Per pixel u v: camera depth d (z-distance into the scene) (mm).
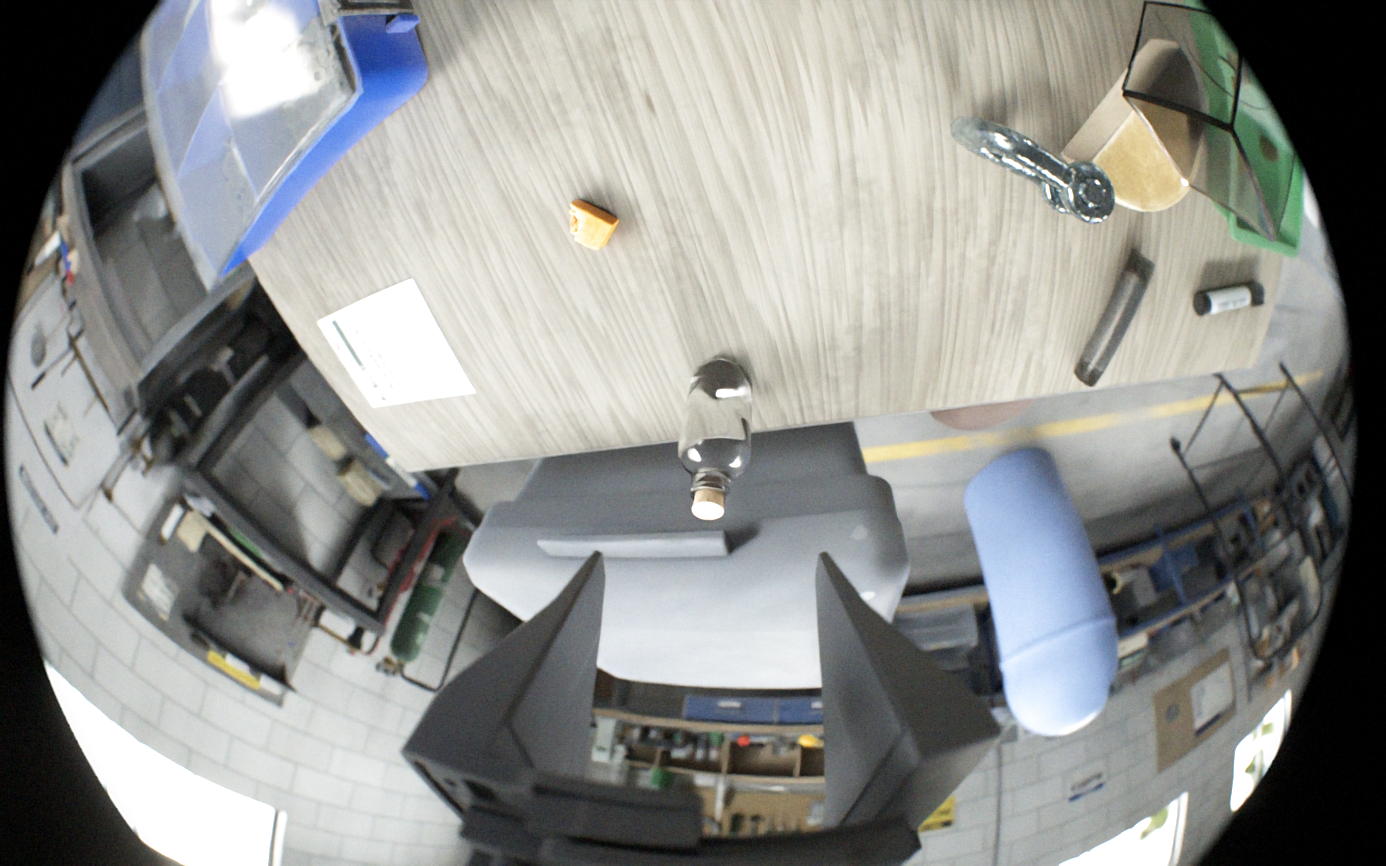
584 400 294
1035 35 76
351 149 163
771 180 172
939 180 152
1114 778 853
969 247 172
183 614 666
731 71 136
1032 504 1100
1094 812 772
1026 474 1180
